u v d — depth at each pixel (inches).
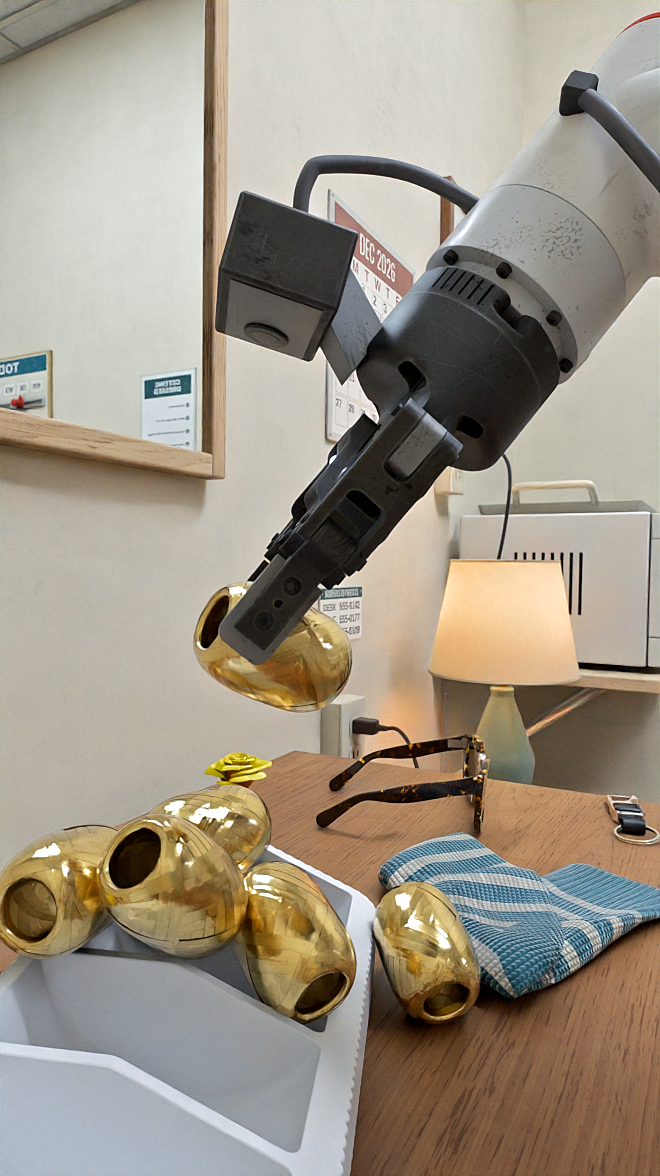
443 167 52.37
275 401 33.72
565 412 70.70
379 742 45.23
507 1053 12.94
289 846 22.40
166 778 27.76
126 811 25.91
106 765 25.00
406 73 46.03
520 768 42.84
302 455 36.01
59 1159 9.09
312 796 27.27
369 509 11.31
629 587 48.71
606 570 49.35
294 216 10.68
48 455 22.48
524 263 11.06
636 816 24.49
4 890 10.83
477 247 11.33
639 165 10.79
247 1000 11.24
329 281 10.77
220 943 11.32
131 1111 8.94
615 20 67.51
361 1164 10.49
